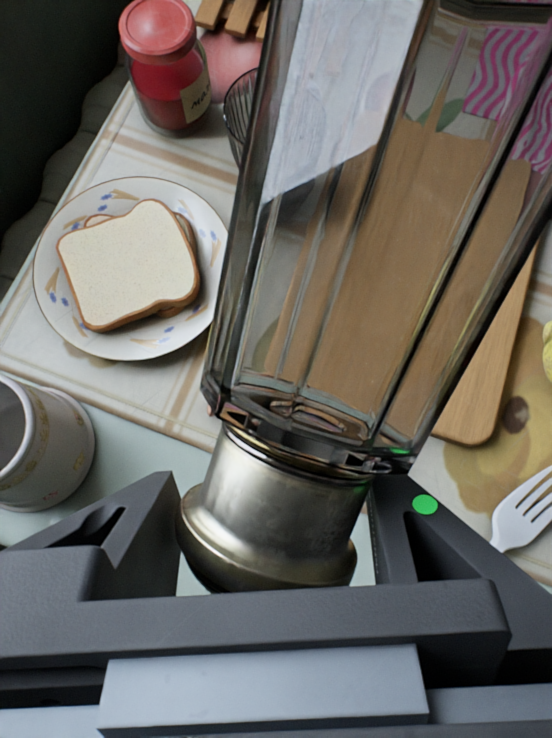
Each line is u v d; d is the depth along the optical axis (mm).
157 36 449
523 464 463
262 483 106
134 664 73
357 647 72
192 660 73
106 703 70
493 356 469
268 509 106
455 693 72
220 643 72
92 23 702
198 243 501
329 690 68
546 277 505
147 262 477
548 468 438
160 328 480
